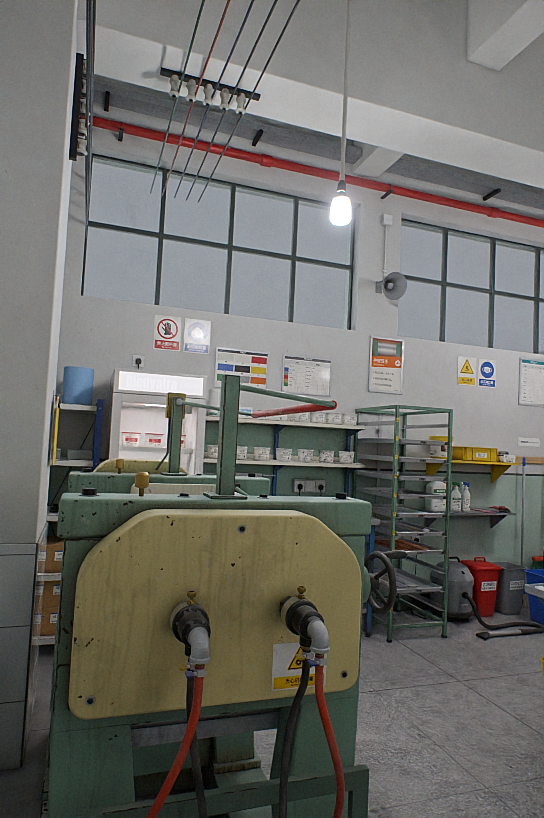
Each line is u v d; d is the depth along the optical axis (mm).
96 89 3763
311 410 1587
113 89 3802
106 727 1155
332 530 1341
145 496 1254
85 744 1140
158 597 1103
